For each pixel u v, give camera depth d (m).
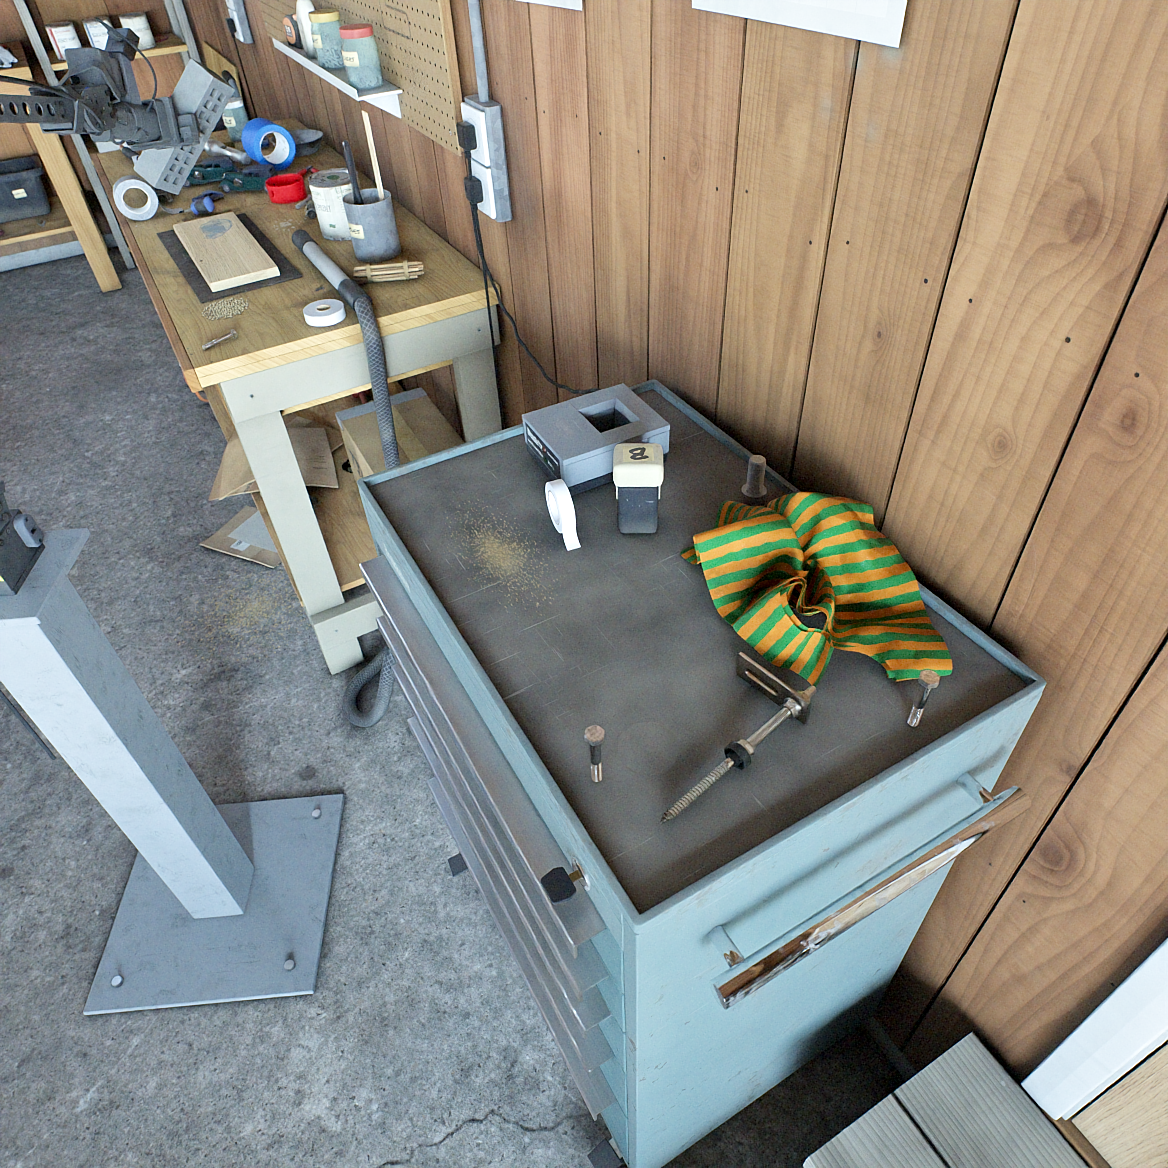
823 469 0.997
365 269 1.683
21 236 3.695
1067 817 0.858
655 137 1.045
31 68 3.798
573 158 1.242
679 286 1.121
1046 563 0.764
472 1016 1.514
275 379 1.562
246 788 1.891
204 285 1.729
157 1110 1.425
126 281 4.030
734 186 0.954
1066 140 0.612
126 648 2.230
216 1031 1.514
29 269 4.194
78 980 1.592
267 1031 1.510
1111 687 0.752
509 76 1.321
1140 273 0.606
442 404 2.404
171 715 2.056
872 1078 1.413
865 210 0.798
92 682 1.202
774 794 0.721
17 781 1.933
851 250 0.832
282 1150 1.375
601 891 0.693
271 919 1.651
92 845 1.803
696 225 1.038
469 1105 1.410
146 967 1.592
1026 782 0.891
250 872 1.709
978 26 0.637
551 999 1.004
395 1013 1.523
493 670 0.838
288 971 1.575
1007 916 1.004
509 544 0.980
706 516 1.002
